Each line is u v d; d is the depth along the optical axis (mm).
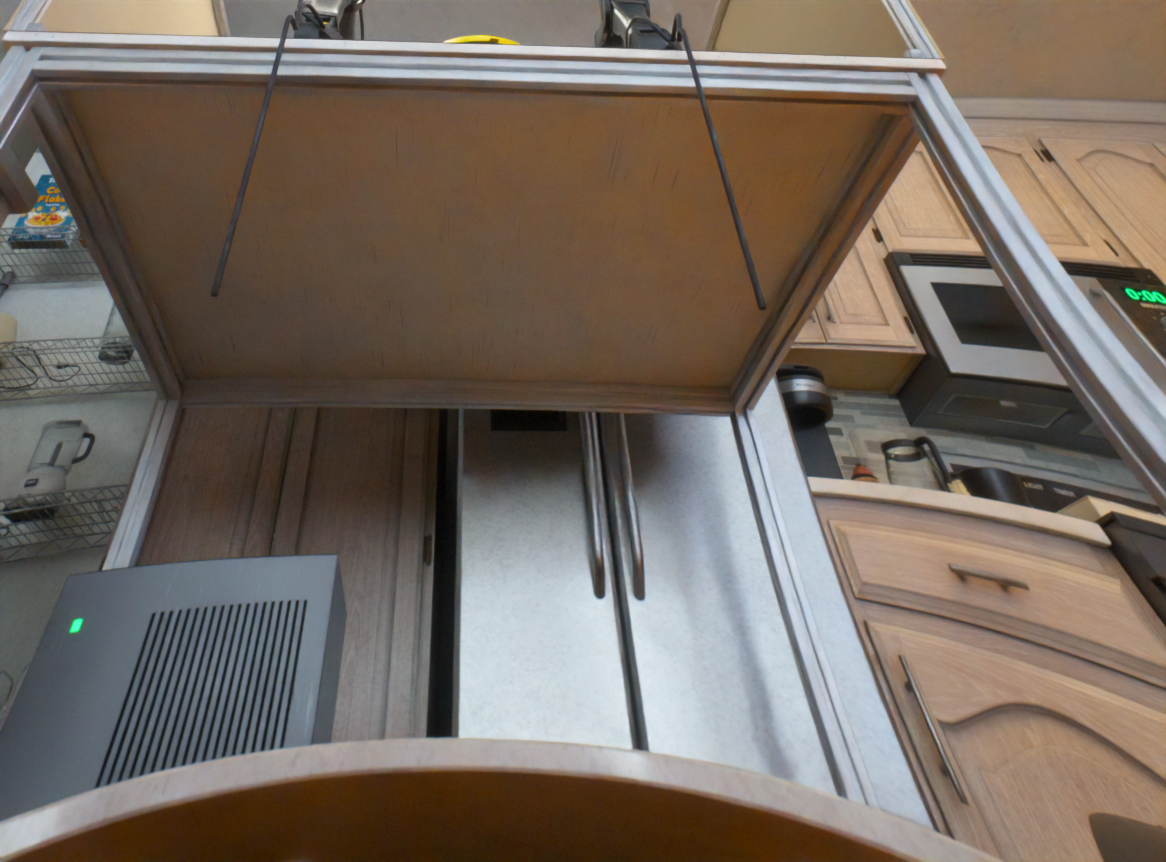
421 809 724
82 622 1070
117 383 2938
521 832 767
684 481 1981
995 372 2618
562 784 677
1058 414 2725
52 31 1125
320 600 1076
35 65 1091
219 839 726
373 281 1532
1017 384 2627
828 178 1313
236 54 1119
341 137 1250
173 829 691
